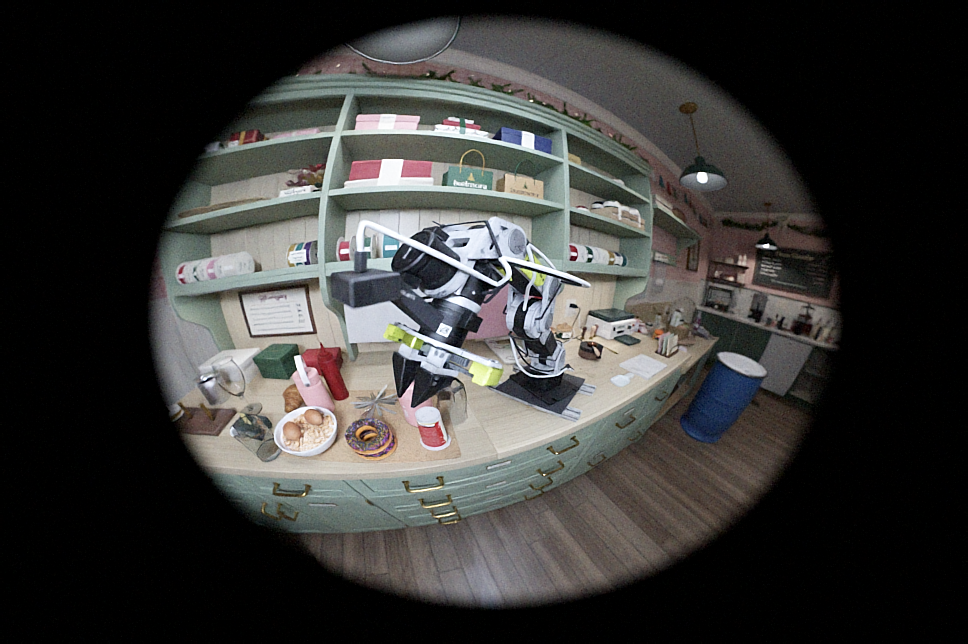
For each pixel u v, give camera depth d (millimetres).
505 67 487
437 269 190
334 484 271
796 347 864
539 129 618
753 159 568
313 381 361
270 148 256
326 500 274
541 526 567
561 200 697
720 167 884
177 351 304
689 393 1537
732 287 1916
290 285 587
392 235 142
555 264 751
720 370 913
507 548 447
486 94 404
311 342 690
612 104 678
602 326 1063
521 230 255
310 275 454
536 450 486
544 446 493
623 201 972
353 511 332
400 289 158
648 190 854
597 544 411
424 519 472
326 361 434
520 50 368
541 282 347
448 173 566
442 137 460
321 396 377
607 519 544
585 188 891
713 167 516
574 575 276
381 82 275
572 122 541
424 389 201
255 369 461
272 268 533
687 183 770
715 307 2037
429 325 206
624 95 563
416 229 740
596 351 743
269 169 355
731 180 977
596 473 892
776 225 1088
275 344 555
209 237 333
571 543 444
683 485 605
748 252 1579
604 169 934
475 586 253
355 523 360
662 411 1193
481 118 550
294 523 254
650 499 594
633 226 887
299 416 317
